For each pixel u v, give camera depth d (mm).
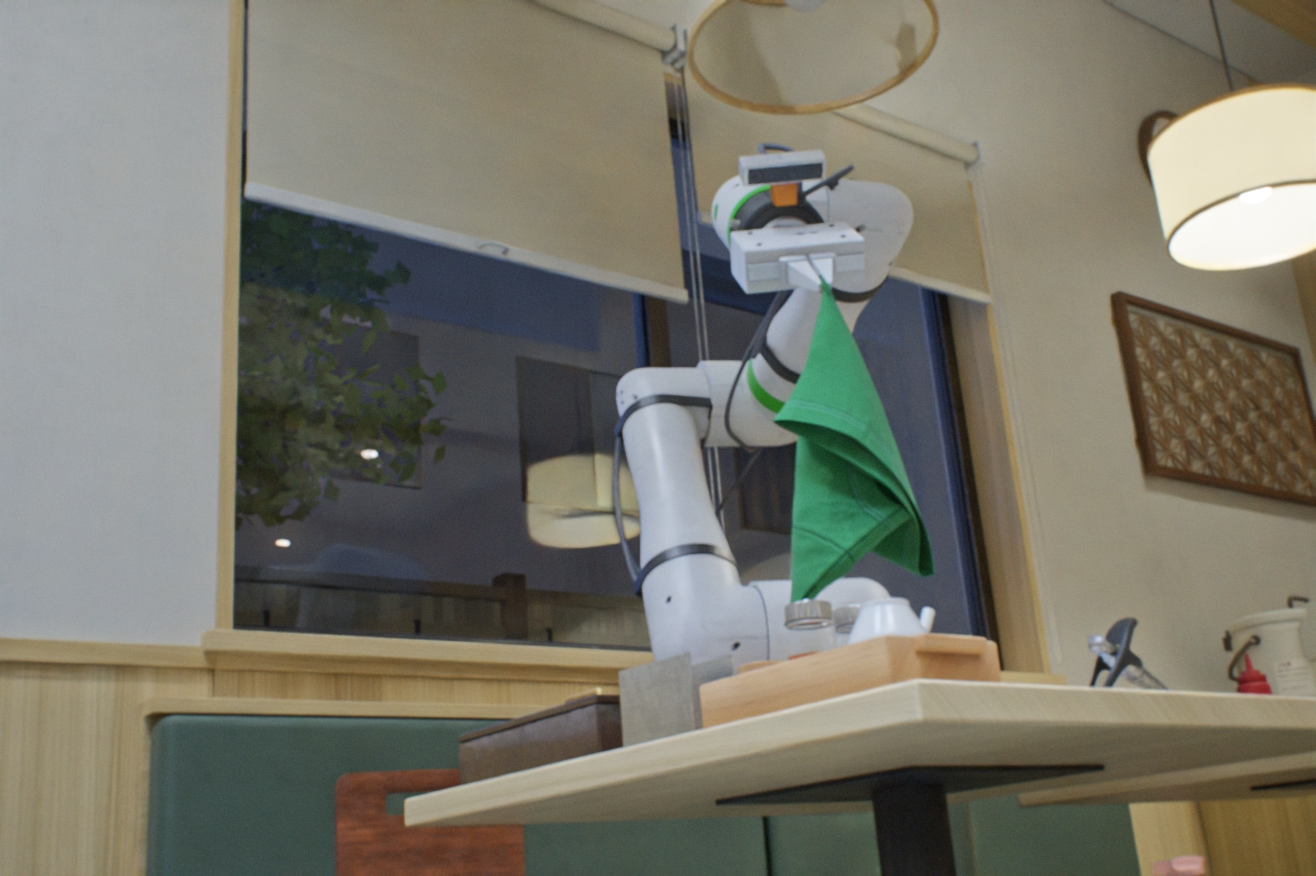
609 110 2712
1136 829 3061
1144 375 3611
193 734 1816
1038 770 1372
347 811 1705
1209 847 3179
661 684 1243
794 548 1316
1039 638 3042
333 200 2265
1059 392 3378
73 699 1821
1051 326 3441
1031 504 3180
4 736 1759
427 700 2125
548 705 2252
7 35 2035
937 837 1406
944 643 1033
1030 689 1033
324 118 2301
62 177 2022
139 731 1849
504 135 2528
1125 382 3568
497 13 2613
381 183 2332
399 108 2402
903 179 3220
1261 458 3827
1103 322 3589
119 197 2066
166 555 1951
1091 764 1424
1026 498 3175
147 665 1883
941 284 3171
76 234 2010
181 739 1805
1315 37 4208
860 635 1062
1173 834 3135
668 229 2707
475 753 1483
